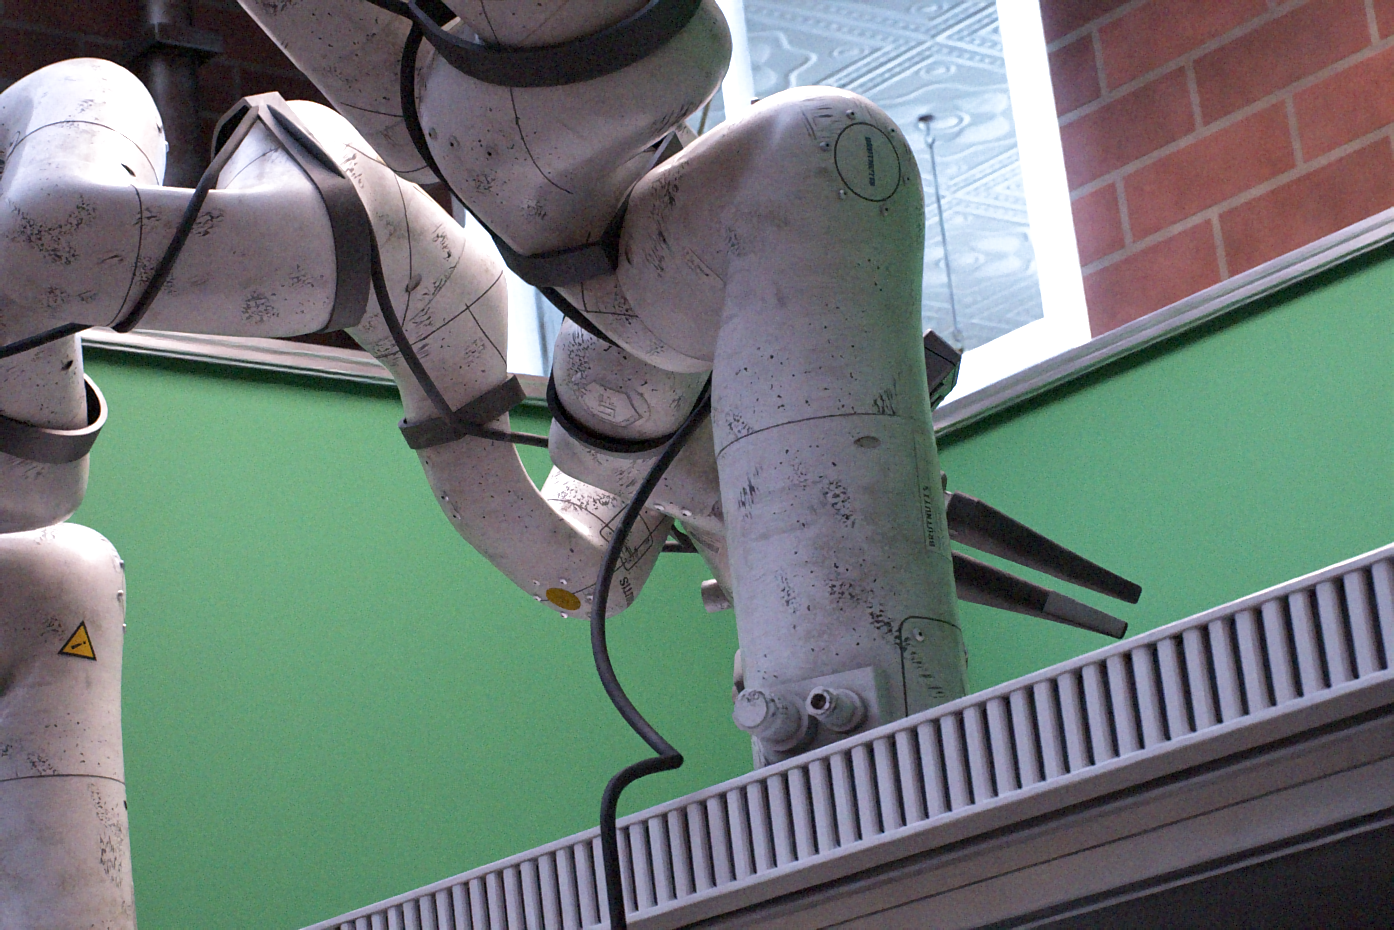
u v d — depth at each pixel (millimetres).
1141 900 1378
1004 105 7164
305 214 1856
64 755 2037
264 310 1872
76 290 1861
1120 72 3372
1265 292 2957
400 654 2858
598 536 1998
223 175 1910
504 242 1660
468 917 1577
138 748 2677
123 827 2058
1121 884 1337
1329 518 2892
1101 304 3365
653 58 1547
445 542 2919
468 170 1620
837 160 1562
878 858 1405
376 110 1684
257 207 1851
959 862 1417
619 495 1840
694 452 1807
